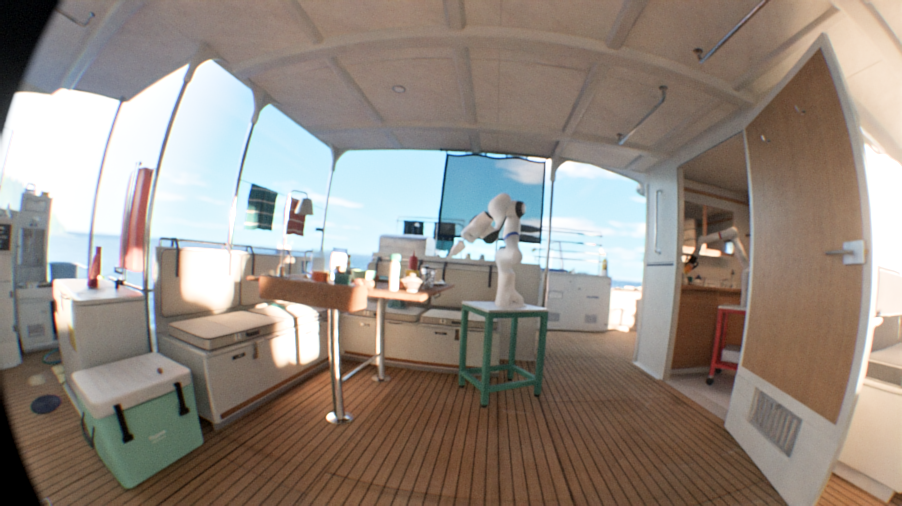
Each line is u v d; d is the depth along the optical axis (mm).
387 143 2682
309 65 1294
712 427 1450
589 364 2859
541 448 1333
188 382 666
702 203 2851
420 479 989
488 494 956
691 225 2835
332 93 1668
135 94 708
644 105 1734
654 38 1091
